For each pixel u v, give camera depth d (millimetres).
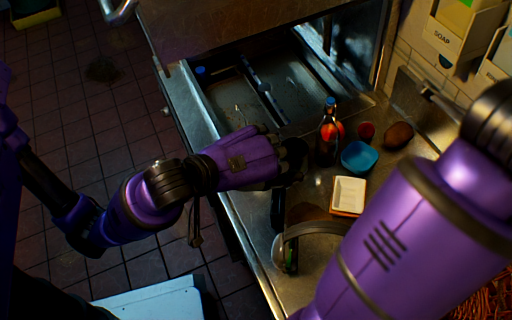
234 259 1772
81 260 2048
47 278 2002
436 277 333
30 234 2172
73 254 2073
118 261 2027
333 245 1033
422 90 461
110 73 2969
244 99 1588
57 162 2477
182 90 1495
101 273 1994
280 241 938
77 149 2529
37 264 2055
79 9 3592
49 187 961
